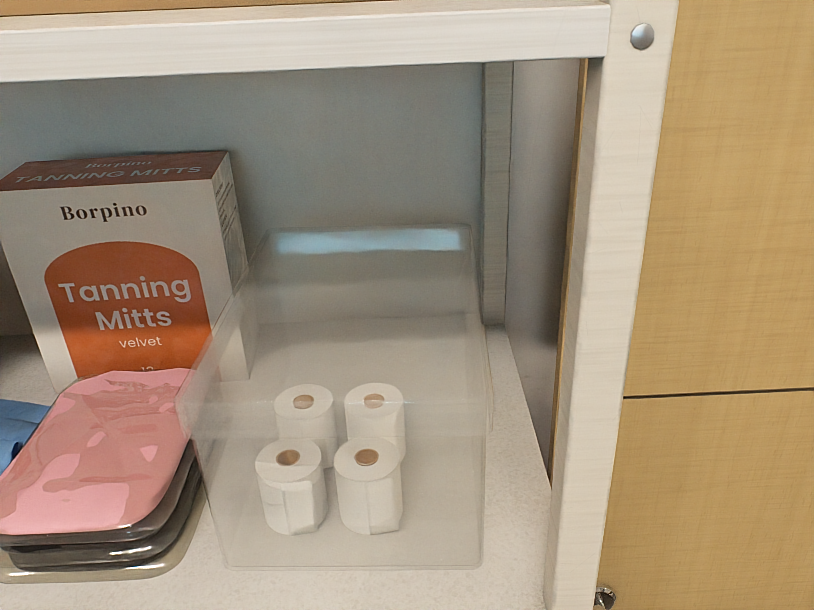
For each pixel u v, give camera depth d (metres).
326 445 0.569
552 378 0.879
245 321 0.708
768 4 0.514
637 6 0.263
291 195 0.748
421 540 0.515
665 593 0.843
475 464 0.586
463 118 0.712
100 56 0.267
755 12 0.516
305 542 0.517
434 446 0.608
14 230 0.612
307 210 0.757
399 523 0.531
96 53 0.267
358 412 0.558
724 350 0.668
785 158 0.573
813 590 0.849
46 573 0.501
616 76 0.276
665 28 0.268
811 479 0.756
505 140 0.685
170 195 0.607
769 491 0.763
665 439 0.721
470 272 0.801
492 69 0.651
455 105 0.706
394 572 0.490
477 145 0.727
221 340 0.683
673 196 0.587
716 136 0.562
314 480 0.505
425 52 0.270
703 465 0.741
